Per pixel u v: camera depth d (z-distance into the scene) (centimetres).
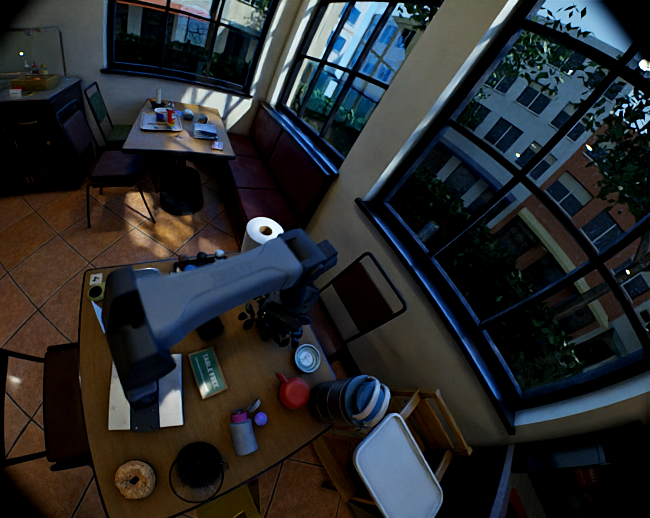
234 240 167.3
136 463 23.4
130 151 84.1
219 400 42.7
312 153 133.7
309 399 52.1
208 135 121.6
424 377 85.9
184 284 16.3
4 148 53.3
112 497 16.9
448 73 58.6
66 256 87.0
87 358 31.9
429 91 67.3
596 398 28.0
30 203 84.4
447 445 57.6
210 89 159.4
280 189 180.0
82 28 60.1
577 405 32.7
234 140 200.6
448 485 48.1
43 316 62.5
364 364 120.9
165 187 164.0
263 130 187.5
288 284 25.7
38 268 71.7
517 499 29.0
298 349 60.1
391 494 39.2
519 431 46.2
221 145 123.9
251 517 32.2
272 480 71.9
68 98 77.9
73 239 95.2
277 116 168.0
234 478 31.4
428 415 66.2
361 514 58.1
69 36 57.9
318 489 75.2
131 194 142.8
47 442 22.2
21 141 60.1
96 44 75.3
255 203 144.2
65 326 68.0
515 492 30.7
